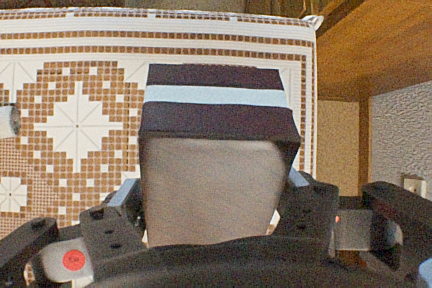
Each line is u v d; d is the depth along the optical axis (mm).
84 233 85
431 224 78
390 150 994
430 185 807
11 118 328
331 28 492
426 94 828
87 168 354
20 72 348
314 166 373
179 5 1122
